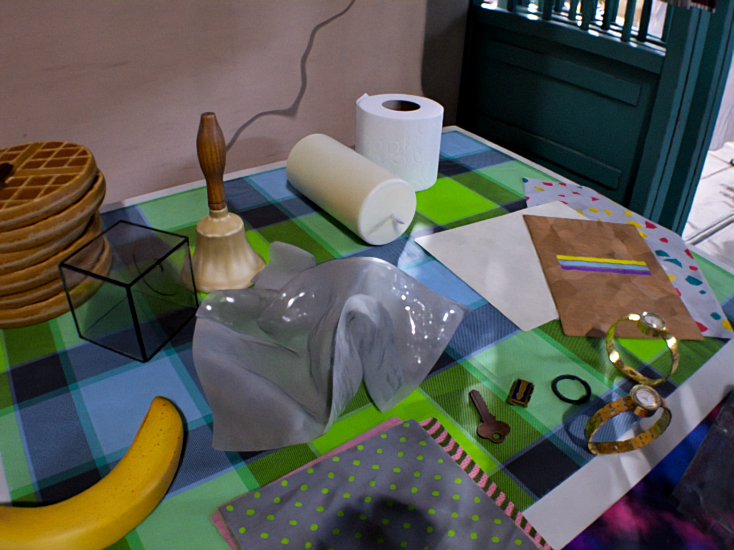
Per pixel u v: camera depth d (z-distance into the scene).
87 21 0.619
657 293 0.565
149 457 0.335
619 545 0.331
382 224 0.595
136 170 0.758
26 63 0.598
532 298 0.548
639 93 0.787
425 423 0.414
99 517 0.296
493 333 0.505
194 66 0.734
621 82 0.801
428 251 0.611
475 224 0.666
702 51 0.729
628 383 0.457
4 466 0.349
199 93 0.759
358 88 0.909
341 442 0.397
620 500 0.361
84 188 0.485
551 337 0.504
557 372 0.466
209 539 0.326
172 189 0.712
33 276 0.456
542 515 0.352
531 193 0.745
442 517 0.345
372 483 0.364
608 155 0.870
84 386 0.422
